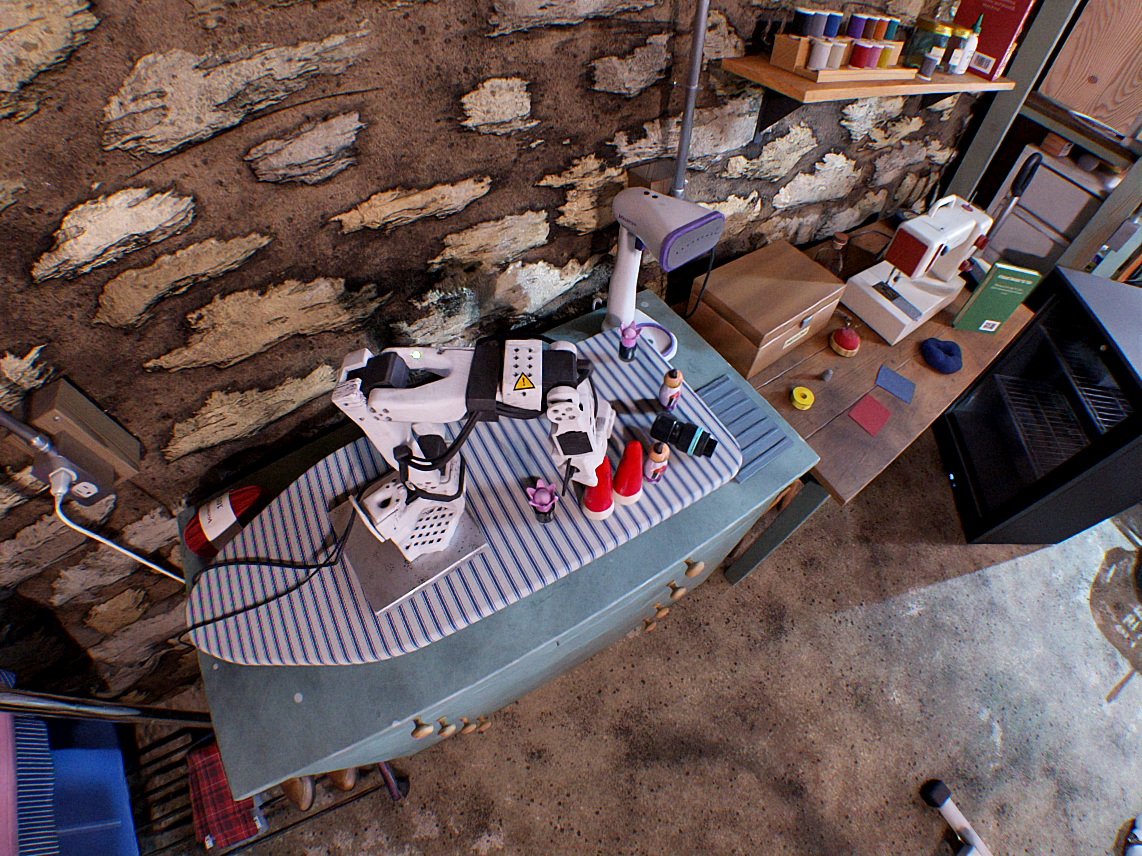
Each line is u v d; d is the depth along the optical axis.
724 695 1.219
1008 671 1.156
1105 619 1.198
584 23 0.526
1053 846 0.840
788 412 0.863
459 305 0.772
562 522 0.550
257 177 0.463
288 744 0.478
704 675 1.256
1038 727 1.041
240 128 0.412
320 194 0.529
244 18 0.337
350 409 0.342
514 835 1.018
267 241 0.531
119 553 0.688
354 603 0.494
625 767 1.119
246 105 0.386
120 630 0.860
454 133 0.561
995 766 1.001
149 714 0.450
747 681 1.237
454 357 0.353
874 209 1.308
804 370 0.923
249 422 0.698
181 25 0.308
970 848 0.849
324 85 0.427
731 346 0.891
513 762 1.131
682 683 1.246
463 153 0.591
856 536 1.475
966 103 1.158
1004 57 0.702
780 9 0.622
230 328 0.561
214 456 0.717
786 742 1.128
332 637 0.470
